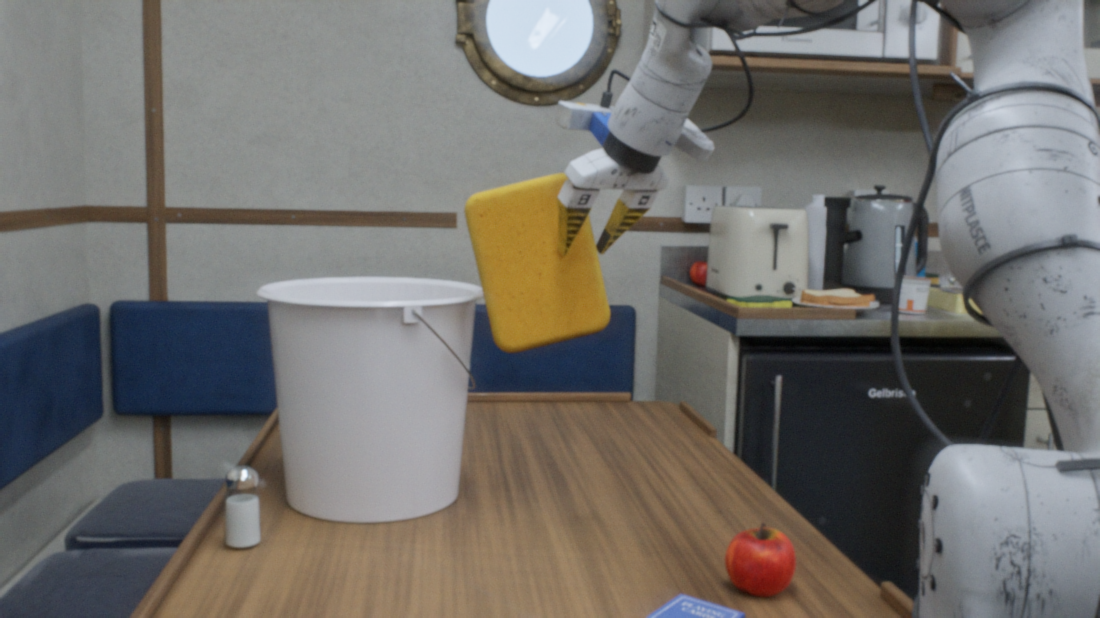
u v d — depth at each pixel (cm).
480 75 217.3
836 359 172.6
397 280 132.0
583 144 222.9
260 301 219.1
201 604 89.6
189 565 98.5
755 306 174.9
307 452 111.8
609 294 228.1
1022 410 177.9
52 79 192.1
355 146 217.2
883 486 176.6
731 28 94.2
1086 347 47.8
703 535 110.8
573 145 222.7
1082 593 41.9
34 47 183.2
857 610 91.7
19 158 177.3
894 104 230.1
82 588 154.9
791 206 230.4
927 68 187.7
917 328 173.5
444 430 114.8
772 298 179.9
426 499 114.5
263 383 216.1
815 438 173.9
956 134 56.7
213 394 215.1
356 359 107.8
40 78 186.3
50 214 191.3
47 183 190.4
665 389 221.5
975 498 43.7
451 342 113.1
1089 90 57.2
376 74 215.7
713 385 183.4
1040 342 50.3
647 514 117.4
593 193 103.5
